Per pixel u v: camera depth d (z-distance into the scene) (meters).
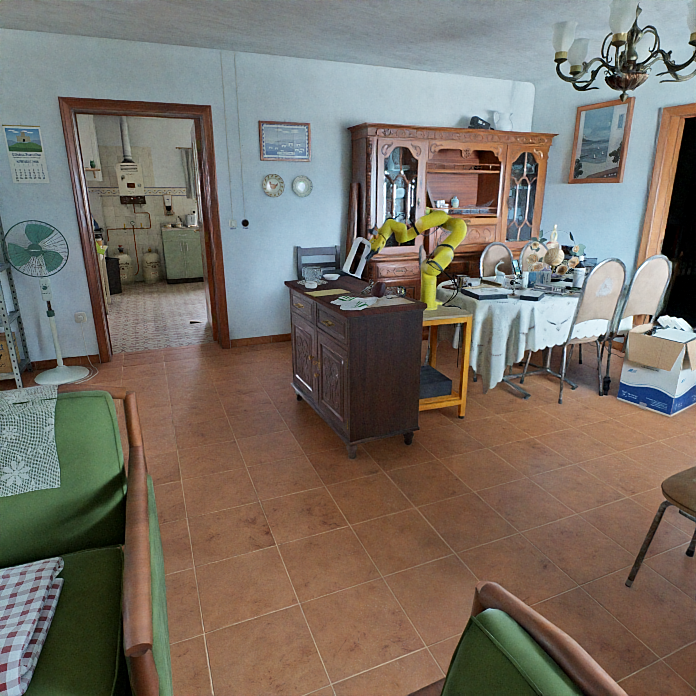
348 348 2.504
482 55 4.103
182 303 6.512
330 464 2.665
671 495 1.636
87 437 1.430
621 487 2.453
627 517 2.226
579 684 0.598
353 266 4.677
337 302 2.600
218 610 1.730
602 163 4.484
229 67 3.997
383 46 3.856
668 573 1.895
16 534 1.373
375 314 2.493
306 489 2.440
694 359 3.087
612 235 4.506
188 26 3.379
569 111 4.782
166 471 2.595
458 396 3.177
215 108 4.042
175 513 2.255
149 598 1.040
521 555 1.995
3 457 1.348
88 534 1.449
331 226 4.713
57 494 1.405
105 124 7.344
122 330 5.241
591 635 1.630
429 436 2.971
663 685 1.461
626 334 3.502
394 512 2.265
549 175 5.114
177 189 7.972
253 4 2.985
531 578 1.875
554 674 0.607
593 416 3.234
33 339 3.998
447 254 2.933
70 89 3.631
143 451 1.595
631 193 4.279
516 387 3.574
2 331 3.897
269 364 4.209
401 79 4.575
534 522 2.195
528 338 3.172
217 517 2.228
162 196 7.910
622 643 1.600
